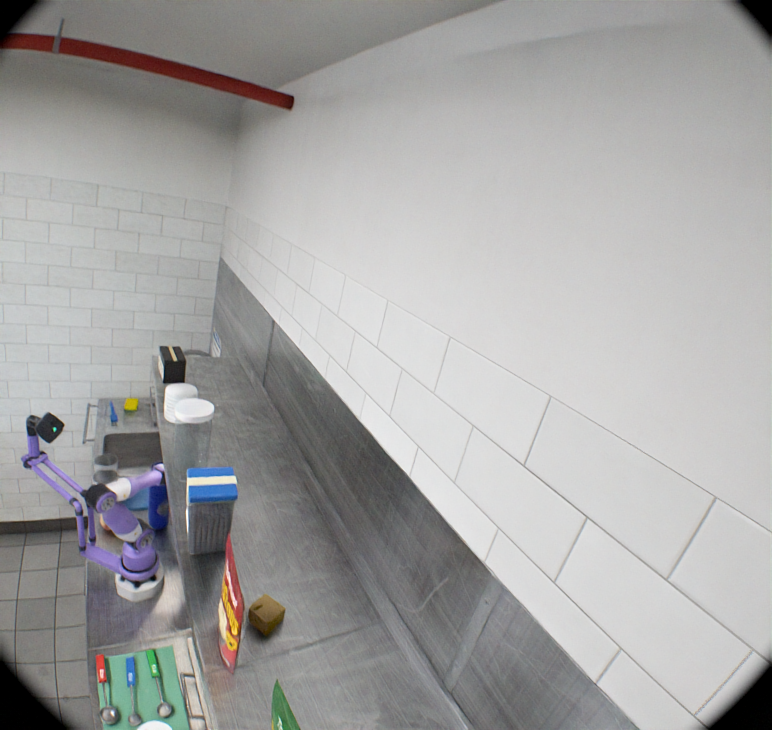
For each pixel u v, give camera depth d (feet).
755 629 1.001
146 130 6.070
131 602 3.915
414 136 2.508
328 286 3.469
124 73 5.543
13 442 6.672
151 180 6.374
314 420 3.576
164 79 5.593
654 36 1.302
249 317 5.449
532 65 1.763
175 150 6.380
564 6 1.610
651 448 1.327
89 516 3.951
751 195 1.087
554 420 1.648
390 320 2.665
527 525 1.733
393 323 2.635
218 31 3.216
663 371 1.306
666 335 1.301
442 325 2.237
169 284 7.102
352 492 2.974
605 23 1.458
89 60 4.910
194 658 3.510
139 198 6.386
